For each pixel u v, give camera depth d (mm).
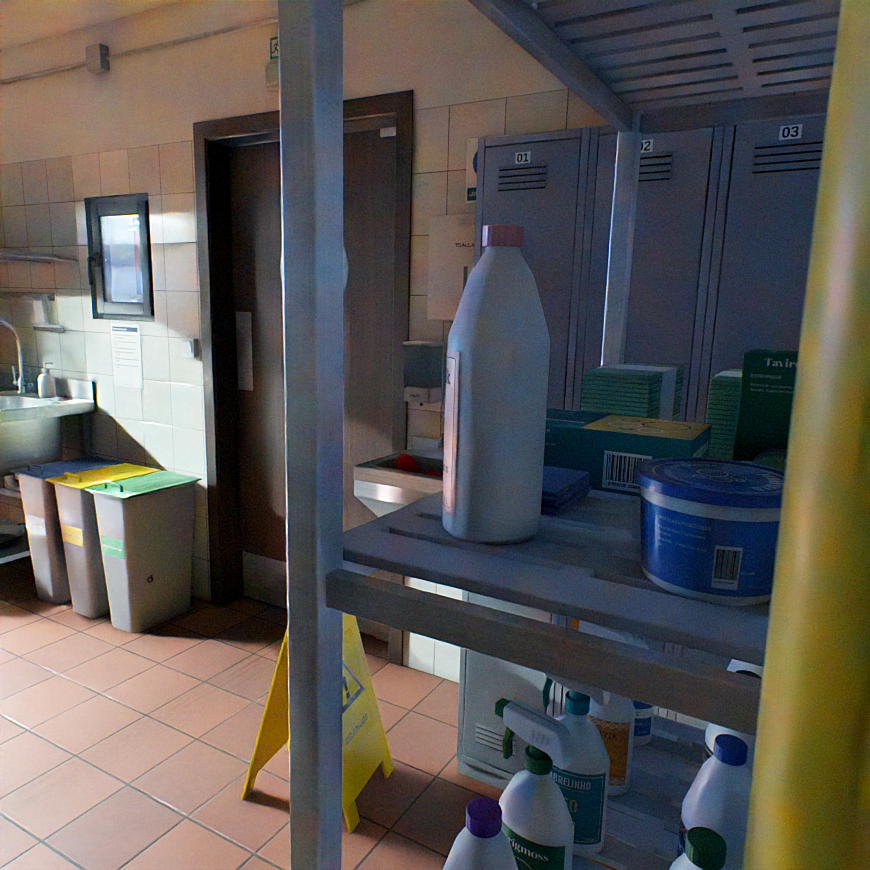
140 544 2826
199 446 3092
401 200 2375
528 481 551
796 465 83
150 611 2926
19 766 2061
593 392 936
